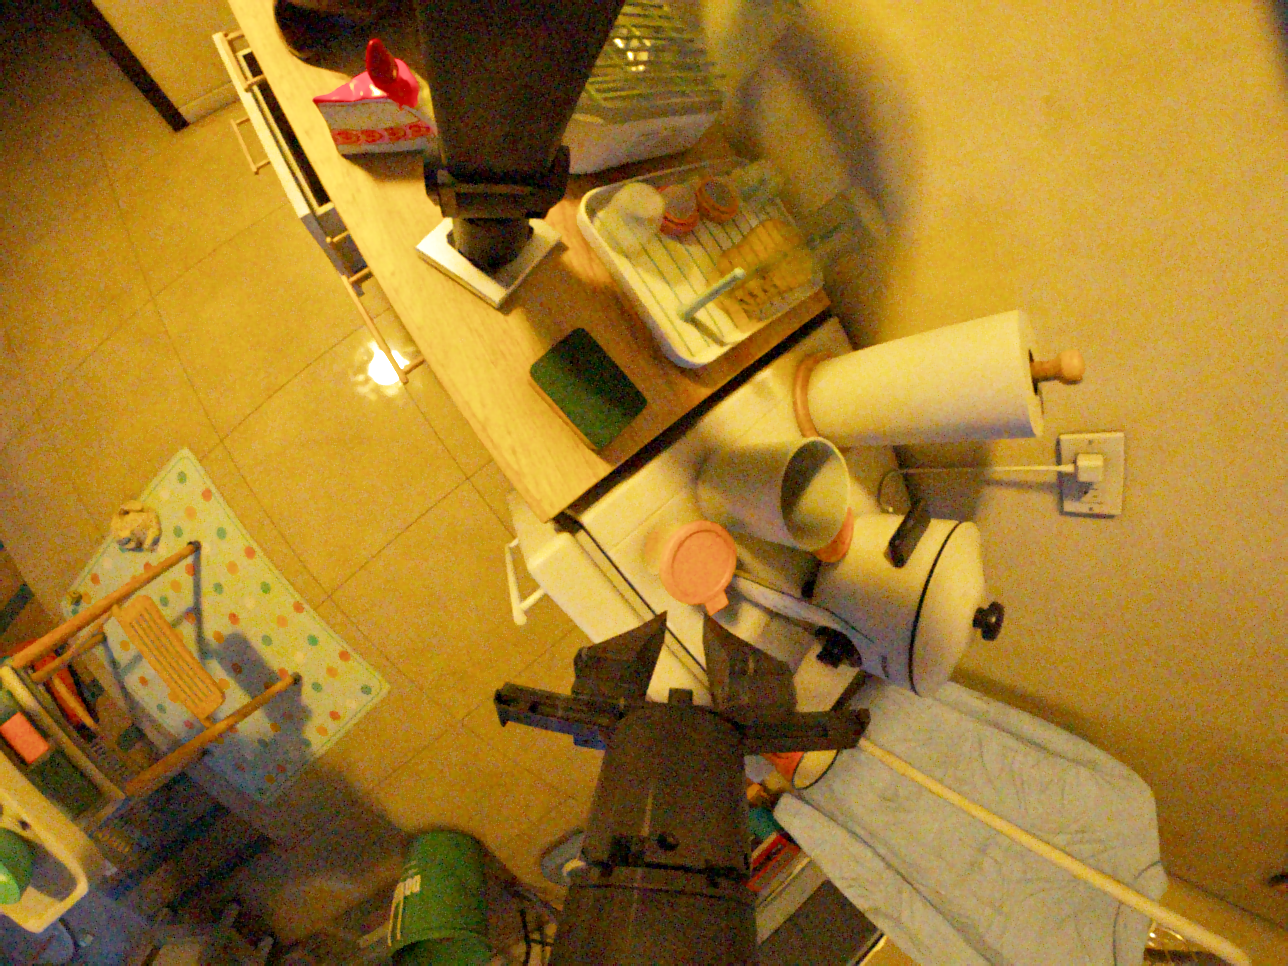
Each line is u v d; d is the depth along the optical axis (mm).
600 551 322
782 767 337
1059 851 217
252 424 708
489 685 1022
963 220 245
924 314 347
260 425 721
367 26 172
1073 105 111
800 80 254
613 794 89
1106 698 321
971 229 244
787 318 394
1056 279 205
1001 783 391
